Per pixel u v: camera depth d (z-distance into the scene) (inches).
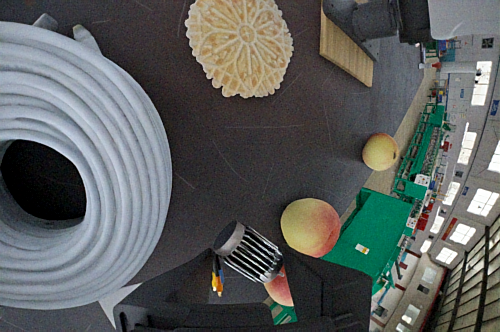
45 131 2.23
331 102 10.00
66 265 2.69
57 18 2.71
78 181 4.09
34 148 3.17
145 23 4.10
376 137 12.81
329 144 10.79
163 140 3.98
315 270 3.05
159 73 4.81
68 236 3.04
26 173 3.12
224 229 5.18
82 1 2.92
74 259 2.80
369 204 72.22
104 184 2.93
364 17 7.94
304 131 9.13
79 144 2.62
